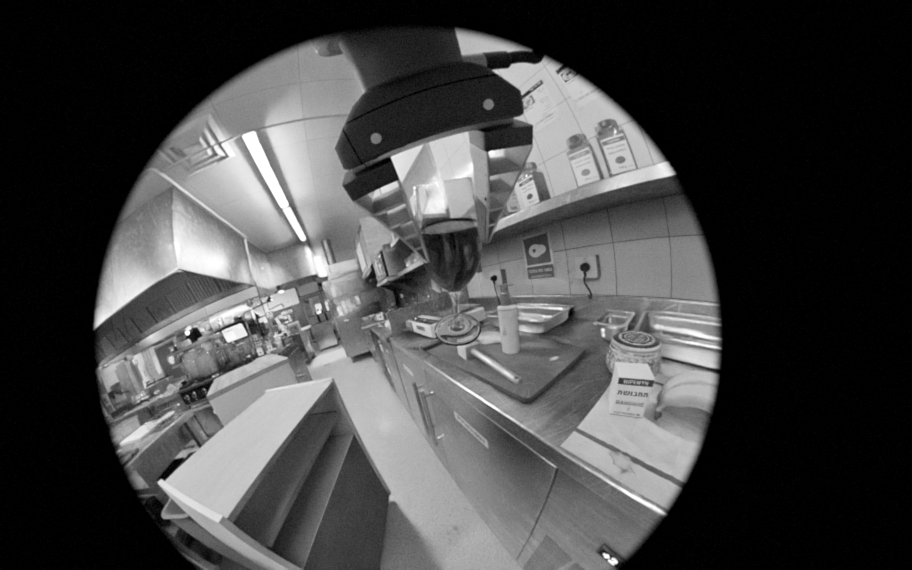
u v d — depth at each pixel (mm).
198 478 256
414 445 1344
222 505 199
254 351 2509
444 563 535
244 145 822
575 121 307
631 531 83
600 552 112
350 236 3996
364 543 525
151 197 605
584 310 601
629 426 175
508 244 877
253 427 473
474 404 417
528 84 330
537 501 266
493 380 415
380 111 56
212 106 368
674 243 232
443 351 678
